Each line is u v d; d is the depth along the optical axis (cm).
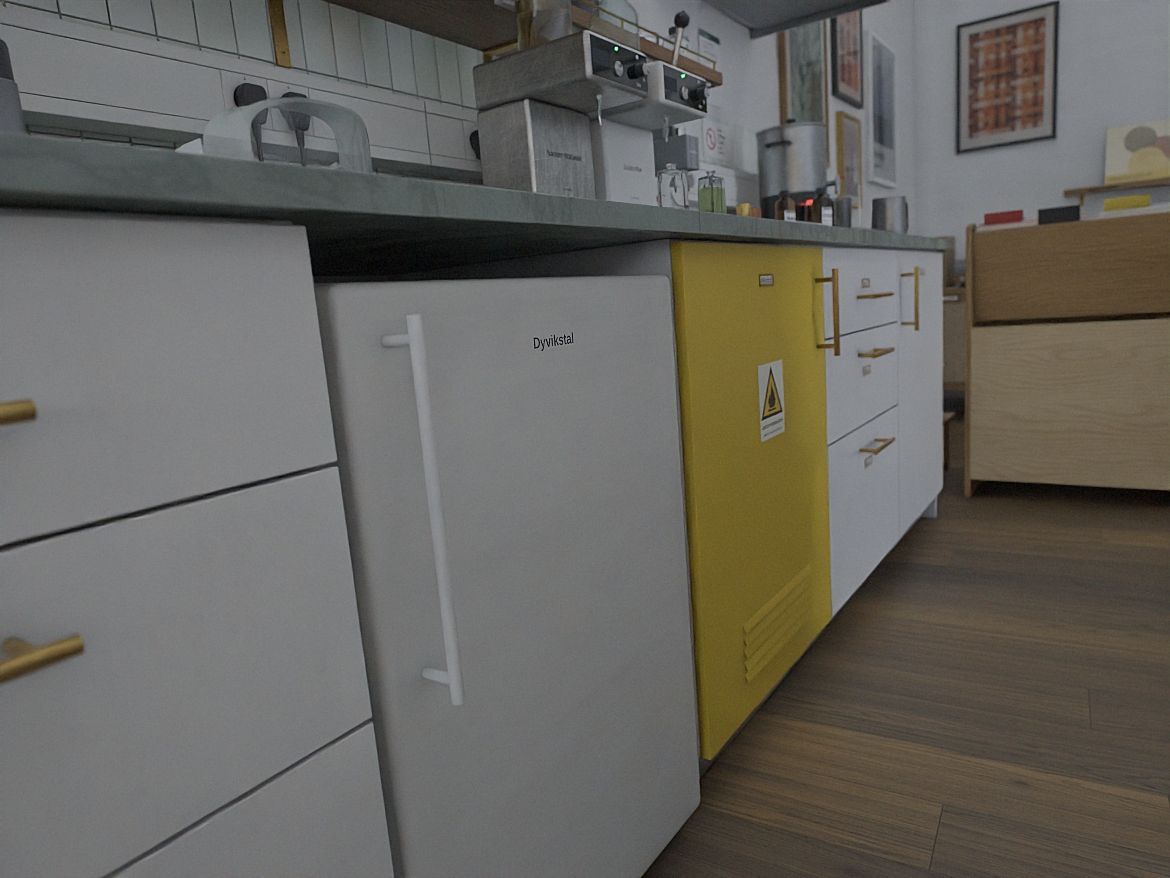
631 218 90.6
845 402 170.9
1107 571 207.9
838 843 114.8
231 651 54.9
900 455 213.7
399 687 68.4
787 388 141.8
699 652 117.8
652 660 105.3
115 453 48.1
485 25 144.1
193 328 51.9
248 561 55.7
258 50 118.4
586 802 93.3
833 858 111.9
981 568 217.2
